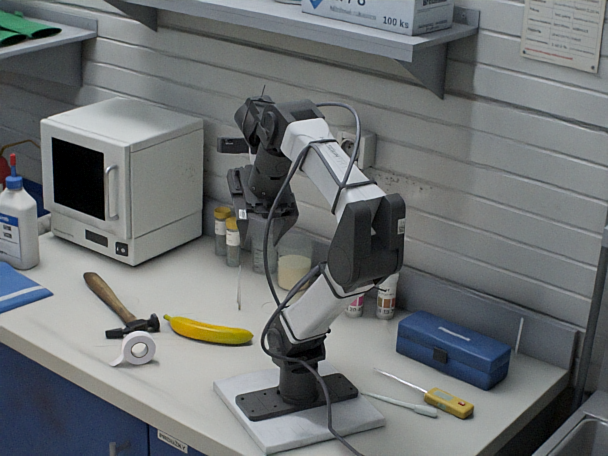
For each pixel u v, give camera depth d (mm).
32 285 2091
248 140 1660
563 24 1725
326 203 2172
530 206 1876
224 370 1842
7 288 2072
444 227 2007
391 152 2032
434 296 2032
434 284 2023
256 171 1657
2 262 2165
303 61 2097
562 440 1722
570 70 1746
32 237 2152
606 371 1848
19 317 1978
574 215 1825
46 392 1971
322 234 2204
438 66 1873
